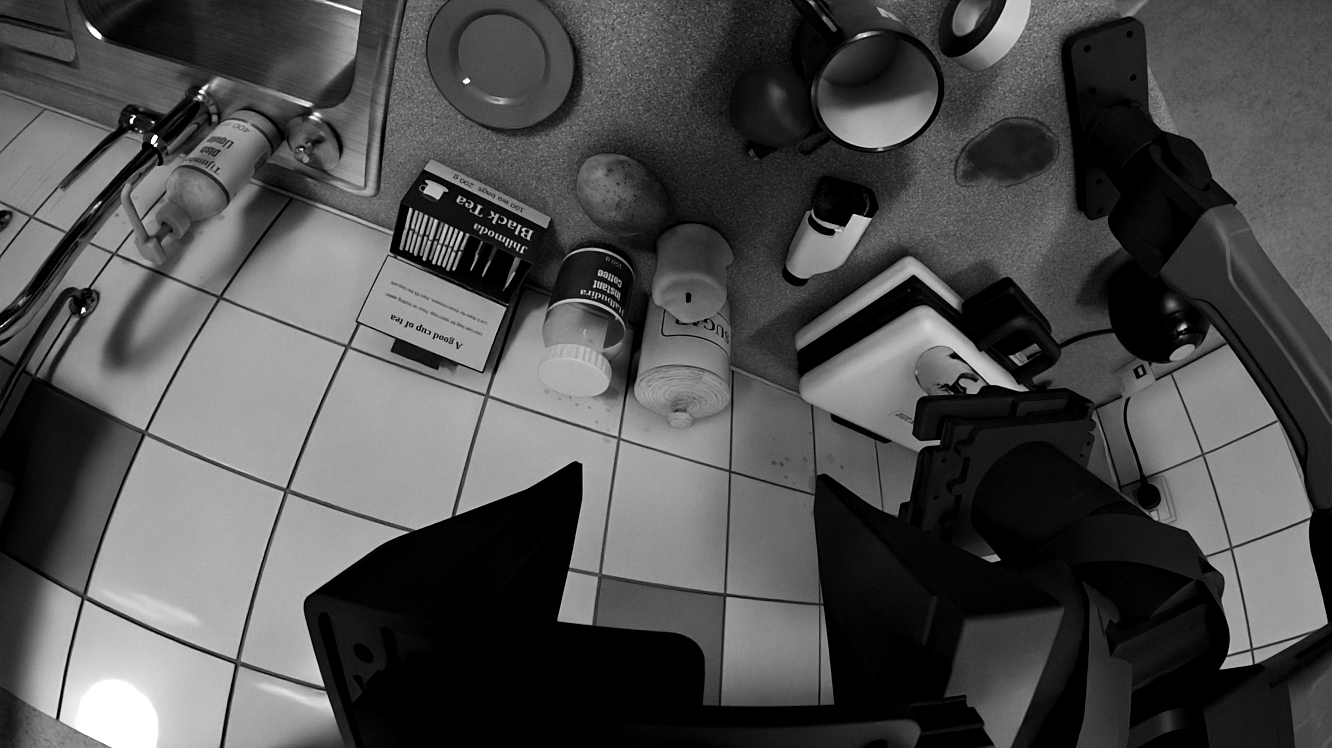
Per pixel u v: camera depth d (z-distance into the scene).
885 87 0.298
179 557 0.257
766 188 0.419
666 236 0.463
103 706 0.166
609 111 0.363
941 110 0.328
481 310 0.466
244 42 0.315
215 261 0.359
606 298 0.445
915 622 0.071
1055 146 0.330
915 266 0.436
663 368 0.469
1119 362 0.574
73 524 0.205
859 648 0.092
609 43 0.312
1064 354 0.575
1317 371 0.135
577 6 0.287
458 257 0.436
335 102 0.343
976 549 0.210
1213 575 0.094
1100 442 0.663
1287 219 0.407
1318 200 0.353
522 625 0.057
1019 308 0.437
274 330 0.375
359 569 0.064
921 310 0.409
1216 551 0.433
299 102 0.335
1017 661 0.059
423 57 0.315
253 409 0.339
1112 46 0.232
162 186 0.341
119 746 0.160
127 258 0.301
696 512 0.543
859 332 0.475
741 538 0.558
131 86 0.274
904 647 0.073
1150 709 0.090
